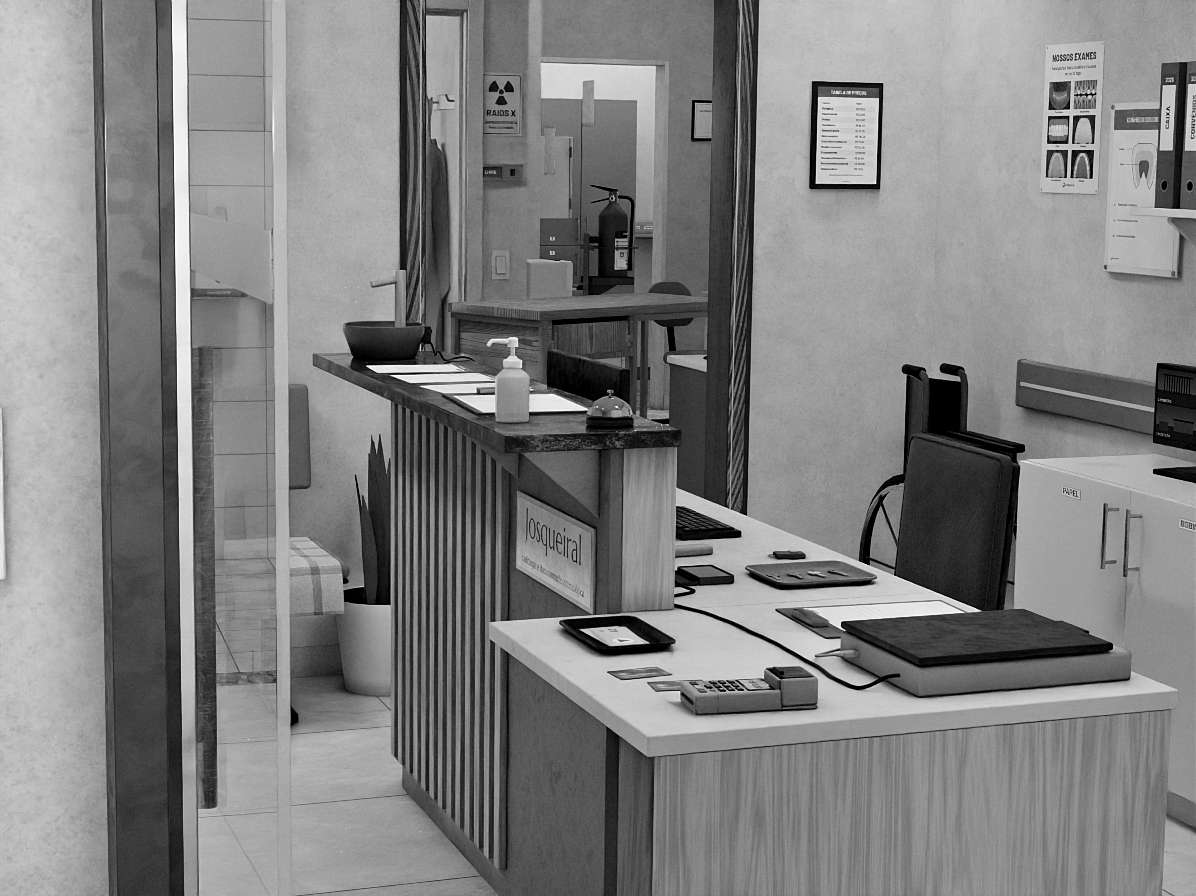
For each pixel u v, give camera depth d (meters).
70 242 1.364
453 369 4.542
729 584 3.875
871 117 6.502
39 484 1.377
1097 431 5.833
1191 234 5.092
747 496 6.532
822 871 2.972
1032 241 6.116
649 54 12.399
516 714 4.125
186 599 1.421
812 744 2.940
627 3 12.310
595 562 3.656
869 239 6.572
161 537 1.360
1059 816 3.100
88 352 1.377
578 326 7.460
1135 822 3.149
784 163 6.437
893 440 6.696
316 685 6.023
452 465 4.439
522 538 4.029
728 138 6.390
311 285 5.980
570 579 3.770
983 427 6.414
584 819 3.762
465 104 8.017
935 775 3.016
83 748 1.411
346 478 6.091
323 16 5.890
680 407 7.215
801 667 3.061
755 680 3.040
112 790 1.387
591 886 3.739
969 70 6.420
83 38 1.350
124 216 1.325
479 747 4.320
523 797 4.100
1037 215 6.085
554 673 3.217
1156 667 4.875
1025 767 3.067
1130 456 5.503
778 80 6.394
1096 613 5.102
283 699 1.468
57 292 1.365
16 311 1.358
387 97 5.983
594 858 3.718
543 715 3.965
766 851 2.937
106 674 1.396
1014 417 6.242
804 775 2.942
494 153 8.082
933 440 4.778
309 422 6.031
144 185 1.326
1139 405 5.580
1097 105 5.775
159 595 1.364
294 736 5.494
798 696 2.994
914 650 3.110
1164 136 4.995
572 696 3.141
